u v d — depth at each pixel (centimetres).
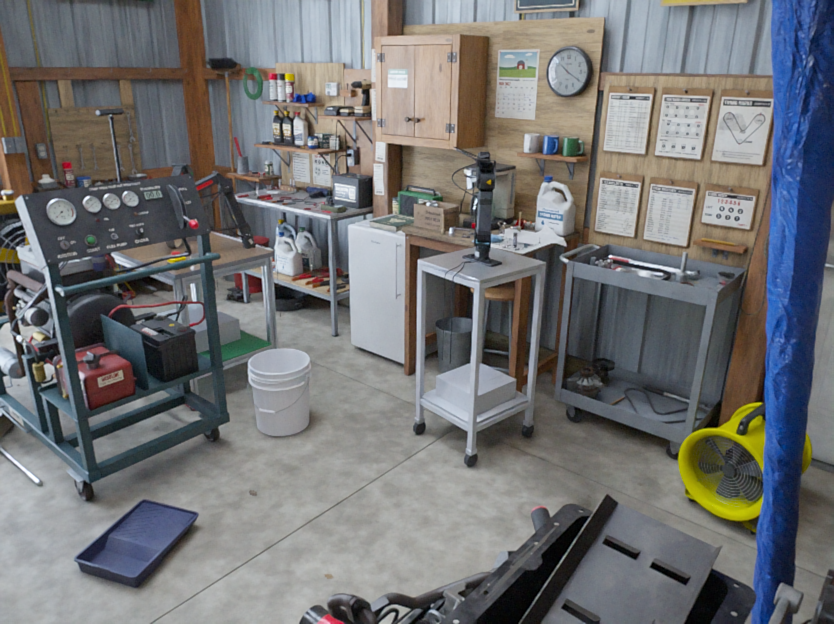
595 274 304.8
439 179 408.7
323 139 453.6
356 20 425.1
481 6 363.4
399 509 270.7
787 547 130.5
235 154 550.3
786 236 95.7
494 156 378.0
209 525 259.7
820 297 101.7
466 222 360.1
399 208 412.5
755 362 300.3
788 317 102.2
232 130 544.1
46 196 230.6
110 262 293.4
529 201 370.7
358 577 234.1
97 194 243.5
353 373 391.6
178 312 301.9
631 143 322.4
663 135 311.4
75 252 234.5
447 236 343.2
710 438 262.2
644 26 309.9
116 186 249.1
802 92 81.6
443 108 359.7
